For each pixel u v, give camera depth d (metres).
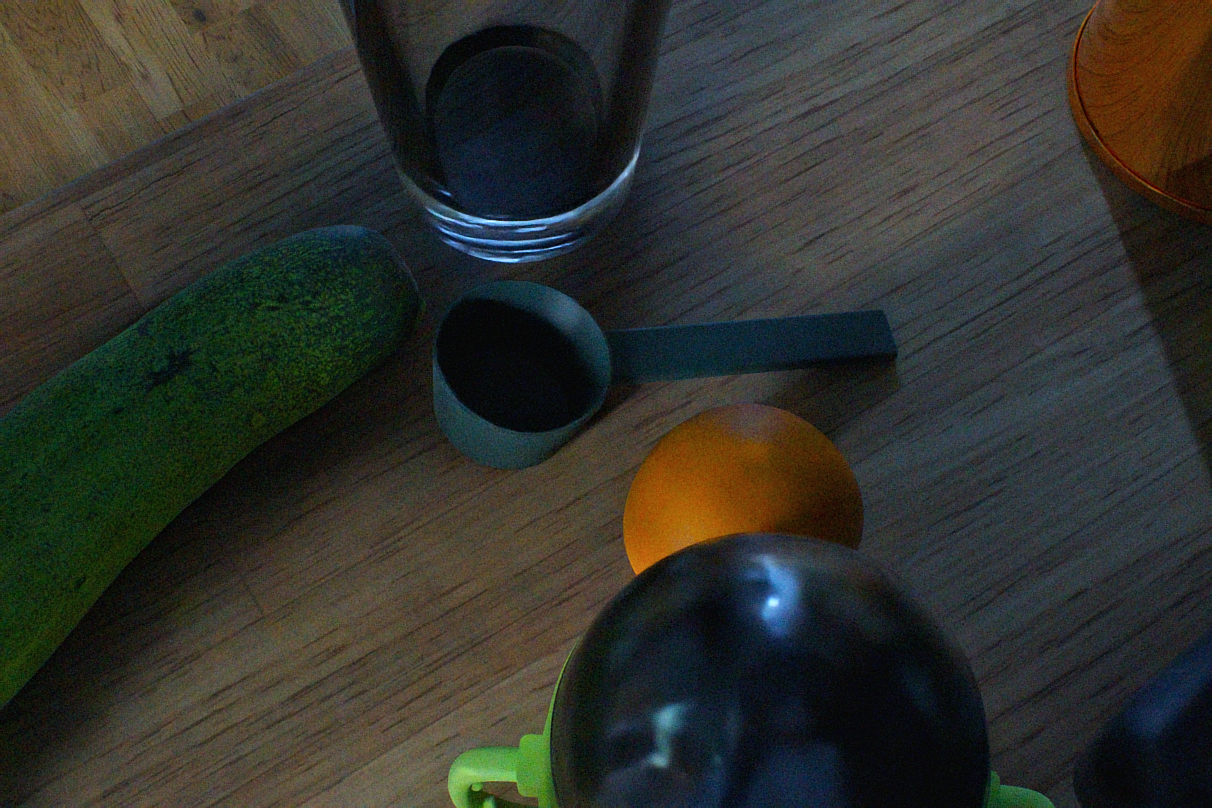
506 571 0.407
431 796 0.382
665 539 0.365
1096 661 0.399
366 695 0.393
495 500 0.415
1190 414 0.428
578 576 0.406
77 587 0.372
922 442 0.423
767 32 0.480
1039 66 0.476
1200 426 0.426
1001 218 0.453
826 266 0.446
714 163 0.460
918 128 0.466
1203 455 0.423
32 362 0.430
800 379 0.431
